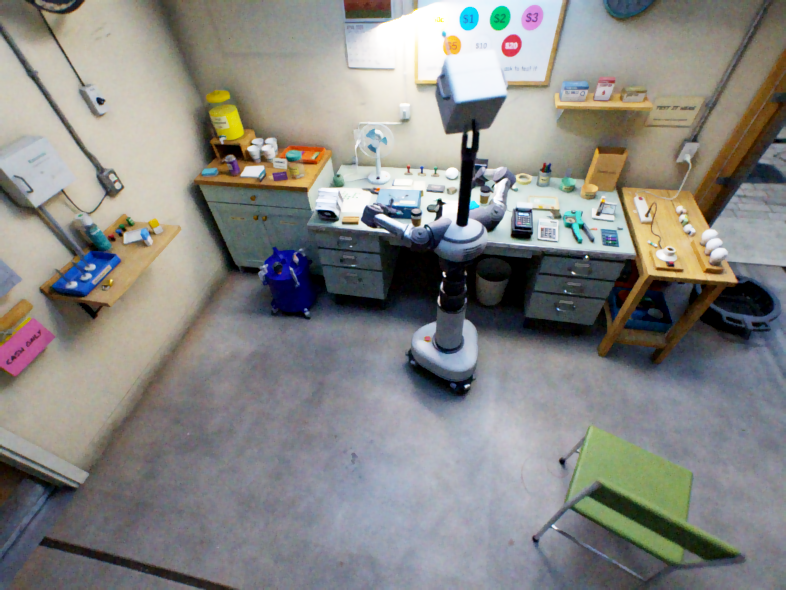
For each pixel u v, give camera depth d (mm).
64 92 1809
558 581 1716
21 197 1632
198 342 2744
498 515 1904
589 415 2216
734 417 2160
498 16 1961
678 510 1474
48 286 1820
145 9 2168
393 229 1673
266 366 2575
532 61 2070
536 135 2351
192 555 1868
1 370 1698
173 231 2111
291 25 2201
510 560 1778
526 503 1932
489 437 2167
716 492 1917
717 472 1977
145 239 2000
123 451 2238
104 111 1960
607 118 2200
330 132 2626
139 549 1900
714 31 1844
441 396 2354
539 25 1953
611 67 2023
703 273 1890
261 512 1977
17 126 1648
